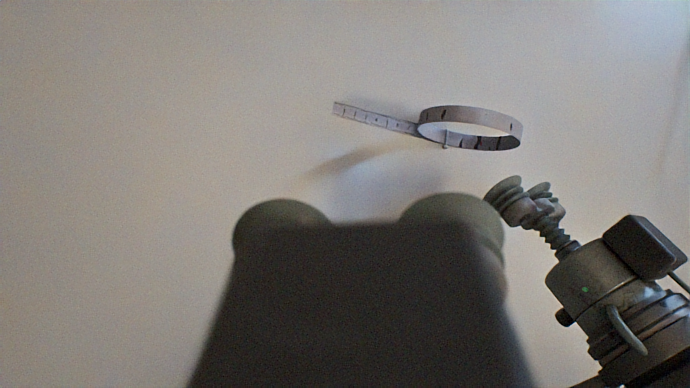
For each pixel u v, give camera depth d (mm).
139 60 375
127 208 370
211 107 385
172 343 374
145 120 375
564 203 448
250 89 392
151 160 375
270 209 134
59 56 364
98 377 363
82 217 364
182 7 383
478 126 433
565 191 449
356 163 409
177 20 382
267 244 59
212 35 387
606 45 462
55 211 360
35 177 358
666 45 476
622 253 283
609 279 281
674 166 474
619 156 462
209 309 380
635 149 465
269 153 394
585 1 459
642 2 472
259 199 391
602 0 463
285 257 57
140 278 371
